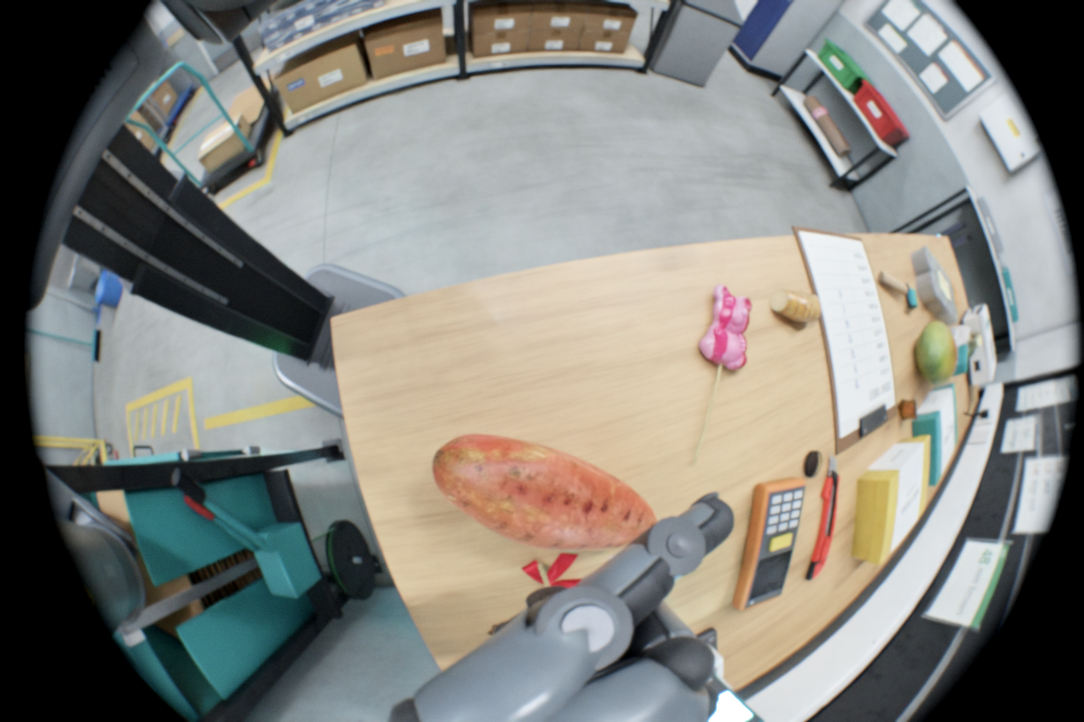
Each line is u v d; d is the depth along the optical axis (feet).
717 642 0.928
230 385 3.444
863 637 0.644
